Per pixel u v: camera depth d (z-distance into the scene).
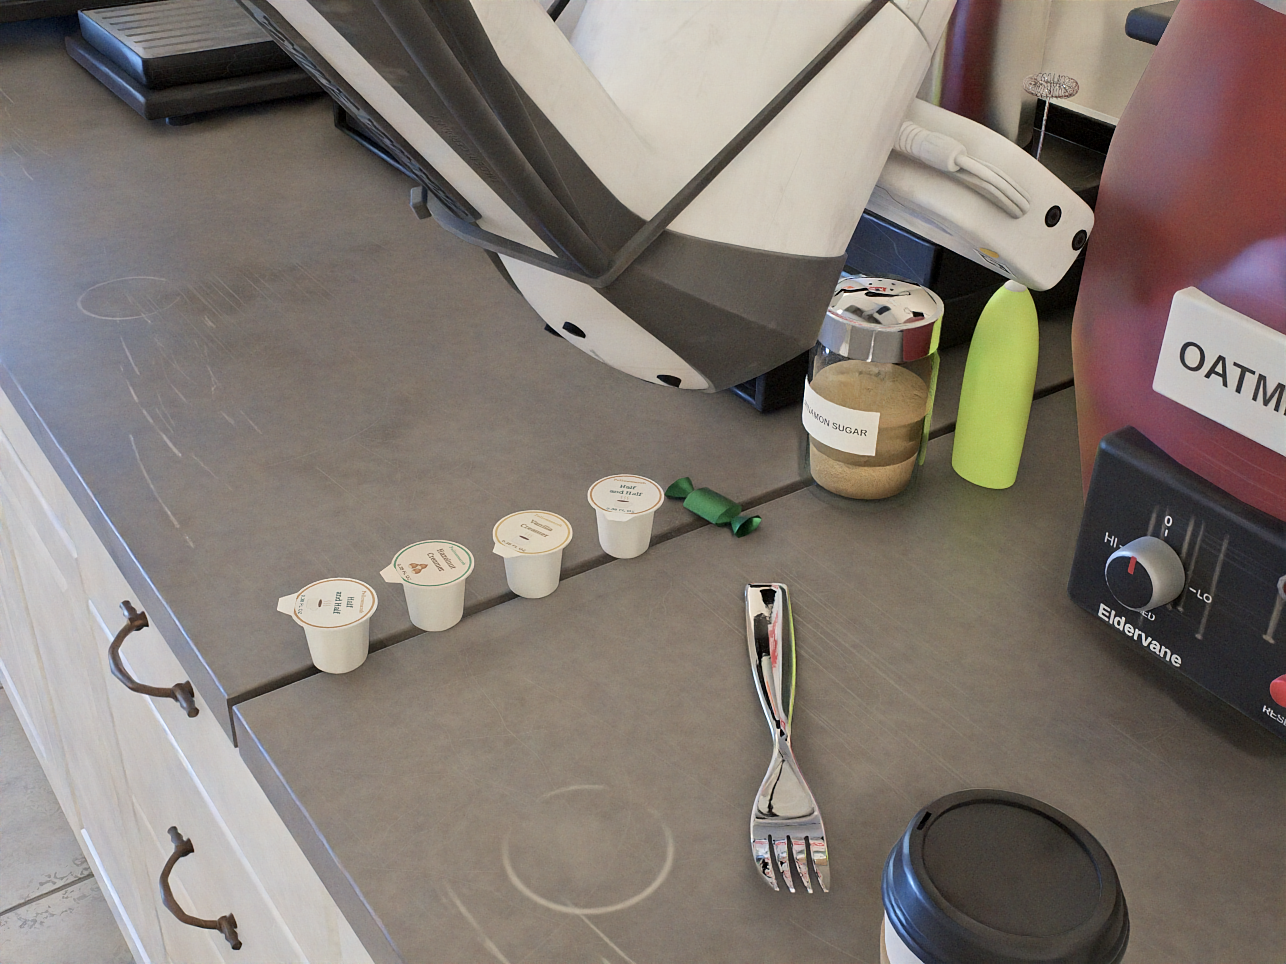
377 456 0.766
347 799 0.554
